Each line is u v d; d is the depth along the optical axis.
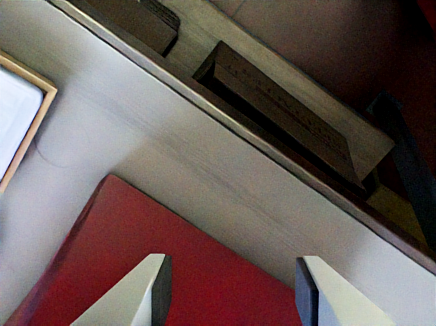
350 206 0.617
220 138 0.601
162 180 0.625
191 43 1.154
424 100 1.408
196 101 0.589
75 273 0.477
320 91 1.168
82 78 0.590
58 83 0.594
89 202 0.568
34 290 0.460
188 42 1.154
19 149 0.585
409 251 0.631
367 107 1.423
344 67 1.395
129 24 1.081
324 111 1.183
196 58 1.165
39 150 0.624
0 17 0.573
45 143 0.620
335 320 0.125
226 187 0.621
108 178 0.611
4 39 0.581
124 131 0.607
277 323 0.586
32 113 0.554
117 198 0.591
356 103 1.425
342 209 0.622
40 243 0.668
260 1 1.354
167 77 0.582
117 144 0.613
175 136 0.604
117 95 0.593
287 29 1.373
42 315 0.425
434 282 0.643
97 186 0.598
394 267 0.640
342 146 1.133
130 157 0.618
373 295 0.655
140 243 0.555
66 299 0.449
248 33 1.148
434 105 1.410
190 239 0.610
